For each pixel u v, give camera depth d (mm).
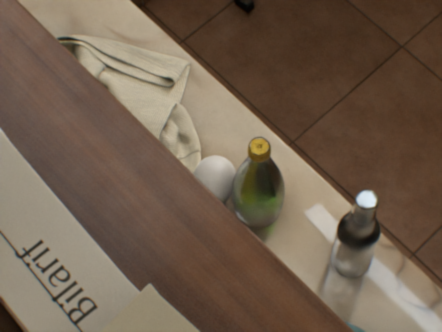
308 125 2423
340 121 2425
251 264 571
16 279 507
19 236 517
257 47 2525
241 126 1405
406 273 1302
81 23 1489
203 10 2578
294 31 2544
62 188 595
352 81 2475
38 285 505
